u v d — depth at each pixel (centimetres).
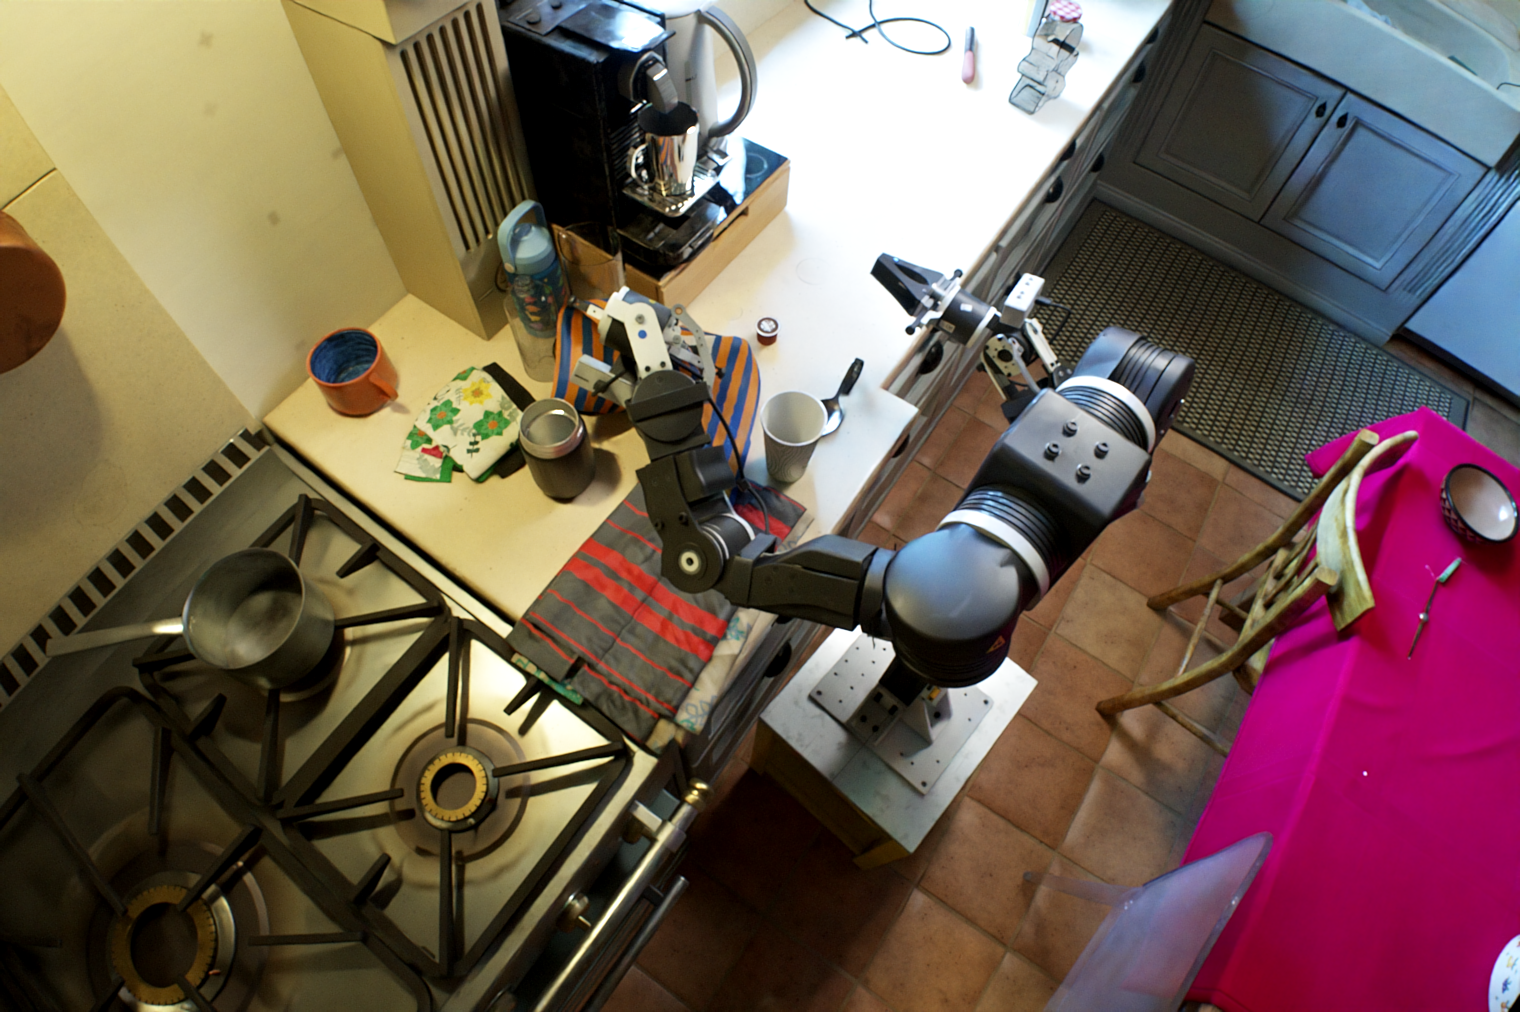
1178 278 244.5
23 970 70.7
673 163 93.2
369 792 85.0
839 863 161.1
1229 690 180.3
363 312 110.2
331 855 81.6
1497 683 104.3
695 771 128.7
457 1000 74.6
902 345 112.3
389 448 101.8
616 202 100.5
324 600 88.2
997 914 156.5
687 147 92.0
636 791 85.3
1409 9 190.9
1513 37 177.4
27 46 57.3
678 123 95.6
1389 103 183.9
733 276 117.9
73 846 75.9
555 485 94.6
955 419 215.9
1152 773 170.8
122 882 78.3
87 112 65.6
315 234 96.3
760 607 68.1
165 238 79.5
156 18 66.3
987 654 60.1
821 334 112.9
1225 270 247.4
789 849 162.1
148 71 68.5
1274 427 217.3
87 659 88.2
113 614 88.8
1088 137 166.4
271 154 85.1
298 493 103.0
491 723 89.2
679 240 103.0
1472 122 172.5
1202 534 200.7
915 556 62.8
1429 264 208.3
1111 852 162.6
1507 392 222.6
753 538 74.3
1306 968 86.5
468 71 82.7
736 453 72.4
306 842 79.8
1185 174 237.7
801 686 131.3
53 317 65.0
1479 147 175.4
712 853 161.4
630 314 68.6
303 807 79.6
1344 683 104.3
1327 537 114.8
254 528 100.3
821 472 101.7
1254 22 191.6
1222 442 214.1
